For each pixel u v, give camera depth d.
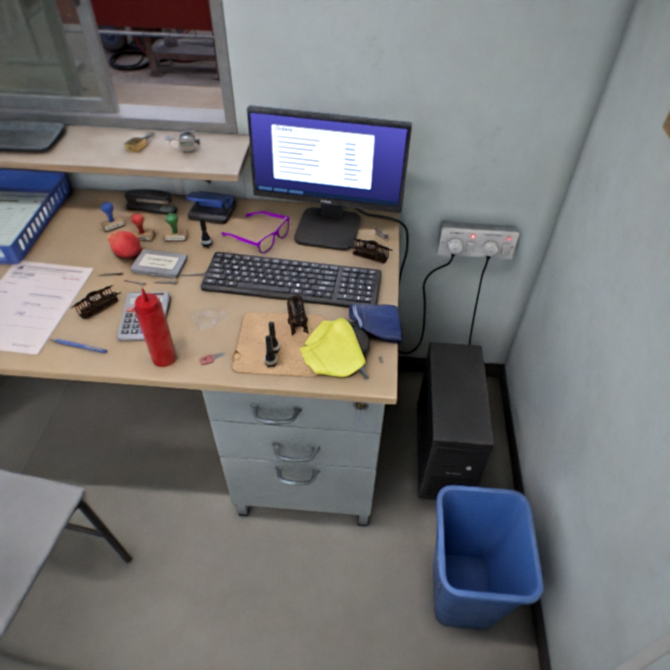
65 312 1.357
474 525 1.597
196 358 1.266
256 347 1.286
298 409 1.308
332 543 1.749
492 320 1.986
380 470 1.922
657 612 0.981
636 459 1.092
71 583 1.656
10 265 1.470
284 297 1.389
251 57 1.397
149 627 1.579
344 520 1.800
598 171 1.378
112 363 1.252
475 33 1.316
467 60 1.361
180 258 1.476
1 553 1.259
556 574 1.465
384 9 1.295
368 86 1.426
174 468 1.915
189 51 3.912
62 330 1.317
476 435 1.600
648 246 1.105
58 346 1.284
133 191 1.623
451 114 1.461
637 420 1.099
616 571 1.141
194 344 1.294
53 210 1.608
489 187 1.606
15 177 1.676
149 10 3.642
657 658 0.969
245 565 1.699
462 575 1.685
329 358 1.246
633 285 1.155
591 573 1.256
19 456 1.937
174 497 1.844
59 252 1.509
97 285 1.423
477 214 1.674
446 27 1.312
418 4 1.282
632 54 1.236
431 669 1.520
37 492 1.359
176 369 1.244
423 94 1.429
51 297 1.391
